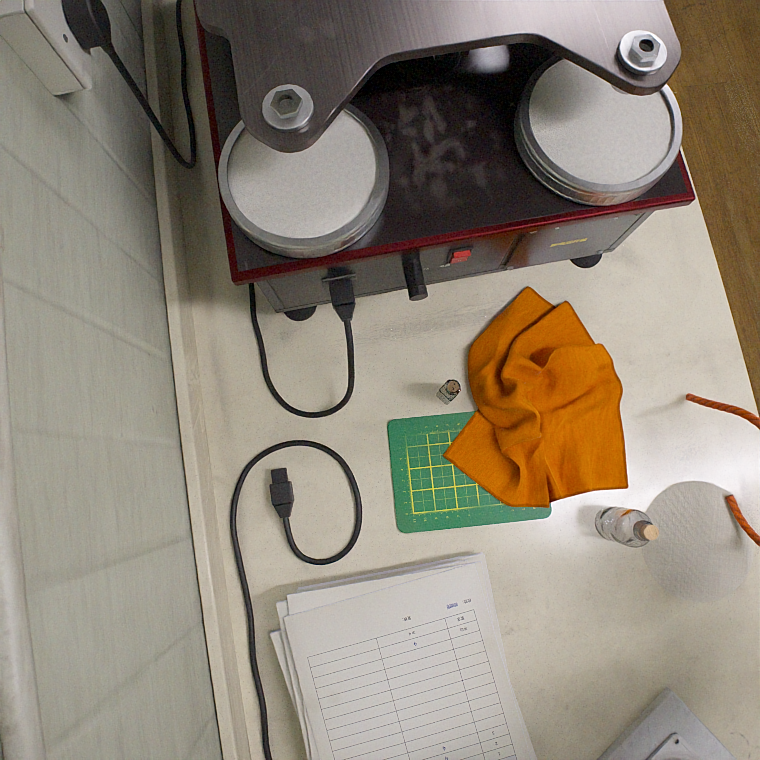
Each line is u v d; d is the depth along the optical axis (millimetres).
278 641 575
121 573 417
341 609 567
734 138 1681
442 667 557
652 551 616
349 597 571
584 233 552
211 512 611
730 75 1718
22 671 261
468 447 636
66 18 390
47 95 417
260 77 402
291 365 657
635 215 521
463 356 657
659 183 498
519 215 493
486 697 552
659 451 637
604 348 653
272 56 404
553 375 639
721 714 589
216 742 540
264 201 473
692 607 609
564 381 636
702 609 608
